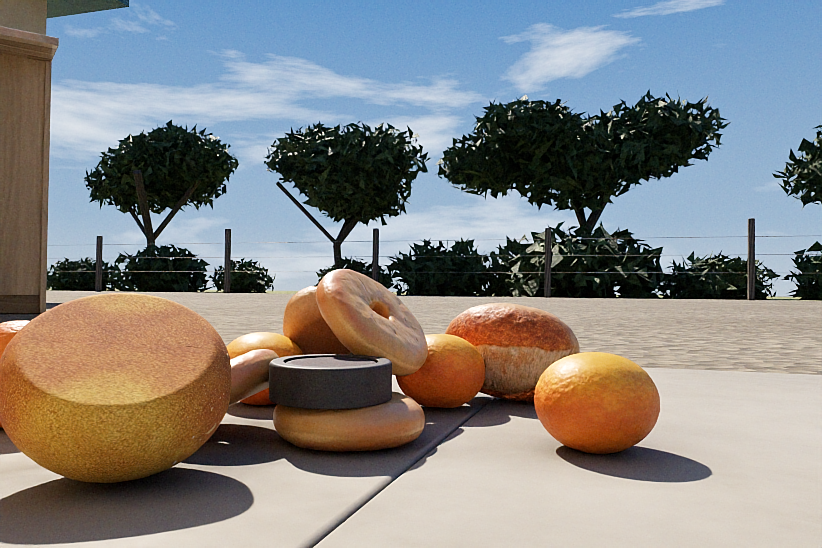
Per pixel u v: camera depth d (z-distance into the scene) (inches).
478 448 14.65
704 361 35.18
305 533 9.42
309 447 13.97
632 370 13.96
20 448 10.79
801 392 23.66
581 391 13.58
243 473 12.46
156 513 10.19
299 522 9.87
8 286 85.26
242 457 13.64
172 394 11.00
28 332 11.48
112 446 10.47
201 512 10.26
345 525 9.76
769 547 9.10
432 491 11.47
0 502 10.63
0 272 84.79
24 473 12.29
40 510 10.27
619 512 10.48
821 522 10.12
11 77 85.73
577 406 13.54
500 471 12.80
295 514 10.22
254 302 179.03
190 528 9.57
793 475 12.75
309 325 20.25
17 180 85.97
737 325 76.76
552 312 119.00
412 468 12.94
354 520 9.98
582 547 9.02
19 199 86.07
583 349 41.80
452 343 18.79
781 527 9.88
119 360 11.39
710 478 12.47
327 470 12.73
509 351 19.68
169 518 9.98
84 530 9.44
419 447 14.69
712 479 12.41
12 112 85.74
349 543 9.07
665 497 11.28
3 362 11.02
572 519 10.13
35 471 12.43
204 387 11.48
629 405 13.46
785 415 19.10
